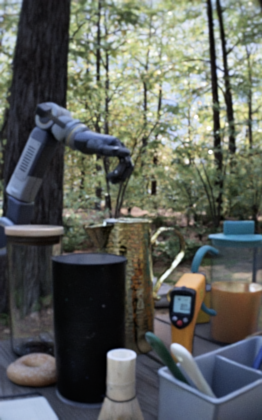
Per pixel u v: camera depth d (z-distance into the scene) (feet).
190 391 1.036
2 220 2.787
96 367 1.499
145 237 2.177
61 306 1.522
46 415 1.277
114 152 2.341
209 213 41.481
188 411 1.050
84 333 1.489
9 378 1.685
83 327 1.488
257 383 1.045
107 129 80.858
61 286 1.517
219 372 1.298
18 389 1.623
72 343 1.501
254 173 39.174
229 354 1.371
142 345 2.143
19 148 10.281
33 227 2.060
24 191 2.782
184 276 1.923
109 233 2.164
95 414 1.446
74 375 1.505
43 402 1.379
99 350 1.501
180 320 1.746
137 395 1.631
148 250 2.197
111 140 2.435
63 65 10.655
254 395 1.053
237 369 1.225
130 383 1.246
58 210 10.873
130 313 2.120
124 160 2.379
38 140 2.726
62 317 1.520
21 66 10.233
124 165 2.395
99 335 1.499
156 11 55.841
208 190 43.934
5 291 10.386
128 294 2.121
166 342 2.345
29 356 1.858
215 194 38.860
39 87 10.169
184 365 0.972
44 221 10.460
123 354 1.318
